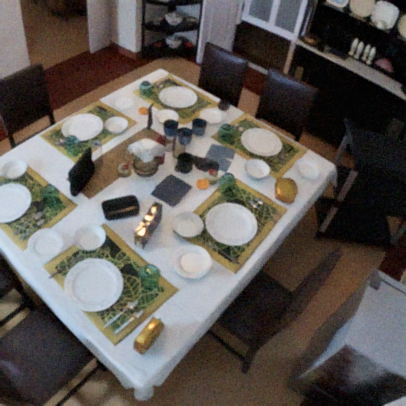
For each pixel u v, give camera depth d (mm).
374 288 1620
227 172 2147
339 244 2851
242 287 1733
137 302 1563
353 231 2818
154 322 1399
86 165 1916
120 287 1586
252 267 1758
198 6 4077
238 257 1778
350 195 2556
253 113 3853
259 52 4835
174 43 4266
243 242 1814
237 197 2027
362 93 3017
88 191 1944
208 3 3829
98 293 1568
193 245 1777
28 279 1610
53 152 2108
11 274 1898
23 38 2962
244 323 1877
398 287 1638
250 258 1784
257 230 1895
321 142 3673
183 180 2069
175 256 1728
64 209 1847
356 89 3034
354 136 2373
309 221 2973
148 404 1947
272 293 2008
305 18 3495
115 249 1731
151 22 4108
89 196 1922
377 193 2605
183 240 1811
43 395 1514
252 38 5121
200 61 4406
